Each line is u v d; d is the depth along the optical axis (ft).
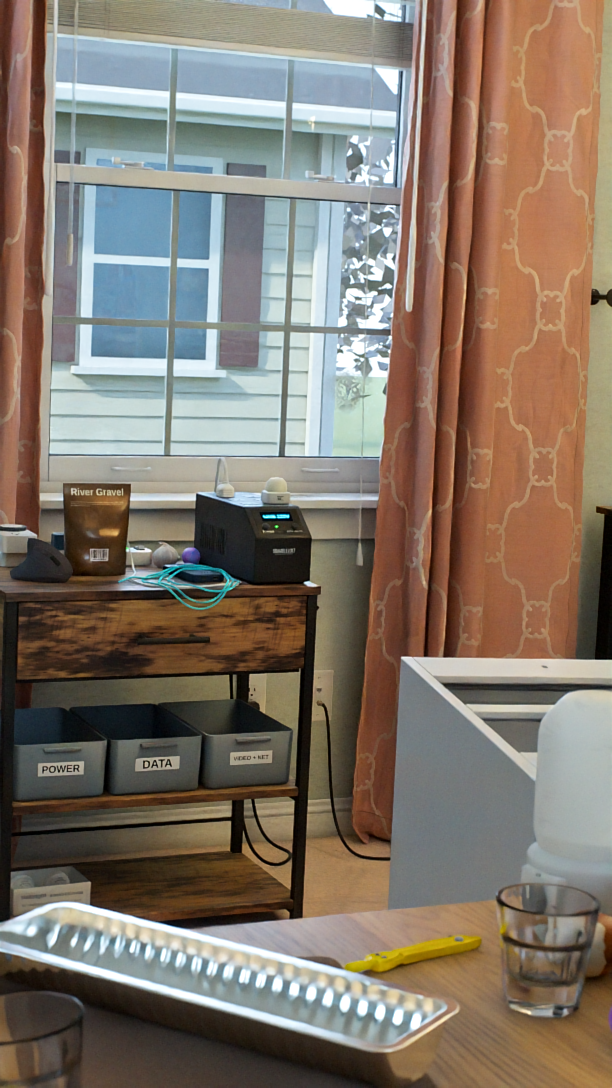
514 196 13.484
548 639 13.985
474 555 13.498
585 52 13.395
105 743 11.269
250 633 11.442
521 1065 3.646
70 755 11.184
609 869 4.294
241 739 11.563
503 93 13.042
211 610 11.321
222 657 11.392
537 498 13.826
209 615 11.320
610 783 4.265
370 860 13.363
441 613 13.410
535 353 13.668
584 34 13.368
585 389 13.870
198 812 13.495
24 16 11.687
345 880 12.877
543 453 13.768
